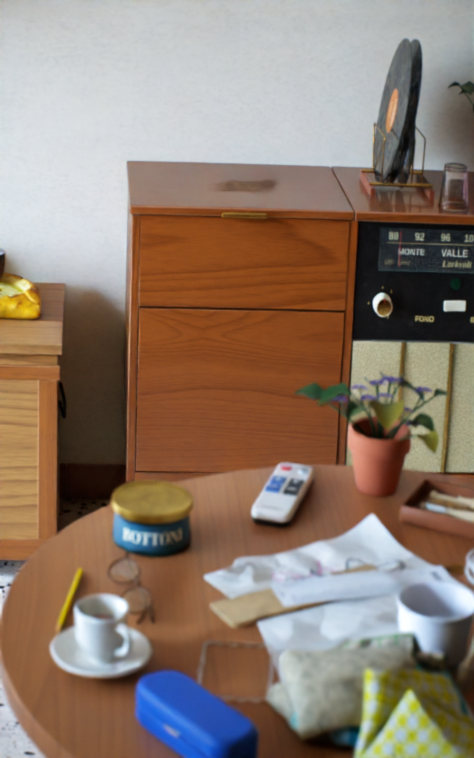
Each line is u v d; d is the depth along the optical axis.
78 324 4.251
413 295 3.871
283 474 2.422
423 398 2.447
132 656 1.943
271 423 3.920
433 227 3.831
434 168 4.213
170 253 3.793
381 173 3.920
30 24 4.037
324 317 3.861
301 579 2.165
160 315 3.829
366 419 2.451
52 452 3.841
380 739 1.763
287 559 2.215
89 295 4.233
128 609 1.932
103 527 2.283
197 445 3.920
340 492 2.424
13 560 4.029
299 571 2.184
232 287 3.826
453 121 4.184
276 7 4.073
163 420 3.897
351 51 4.117
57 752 1.788
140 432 3.901
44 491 3.865
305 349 3.878
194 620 2.058
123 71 4.087
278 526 2.306
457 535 2.304
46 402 3.808
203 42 4.083
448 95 4.165
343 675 1.809
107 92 4.098
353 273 3.841
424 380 3.926
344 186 3.993
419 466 3.983
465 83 4.025
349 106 4.154
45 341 3.779
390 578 2.168
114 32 4.059
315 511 2.361
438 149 4.201
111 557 2.202
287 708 1.844
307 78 4.127
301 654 1.843
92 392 4.302
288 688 1.829
